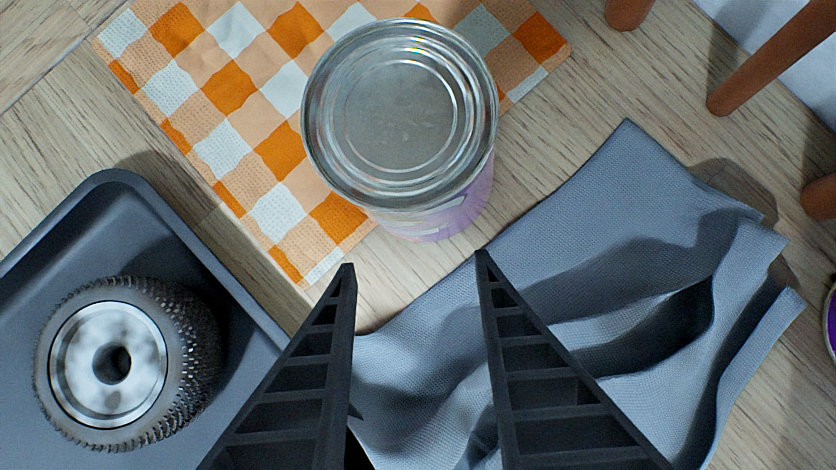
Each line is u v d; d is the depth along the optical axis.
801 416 0.313
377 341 0.322
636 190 0.331
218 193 0.354
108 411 0.304
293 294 0.345
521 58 0.345
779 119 0.329
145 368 0.304
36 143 0.369
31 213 0.365
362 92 0.240
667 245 0.324
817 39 0.235
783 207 0.324
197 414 0.328
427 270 0.339
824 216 0.311
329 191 0.348
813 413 0.312
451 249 0.339
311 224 0.347
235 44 0.363
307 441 0.153
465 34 0.350
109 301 0.307
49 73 0.373
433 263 0.339
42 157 0.368
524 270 0.332
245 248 0.350
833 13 0.217
